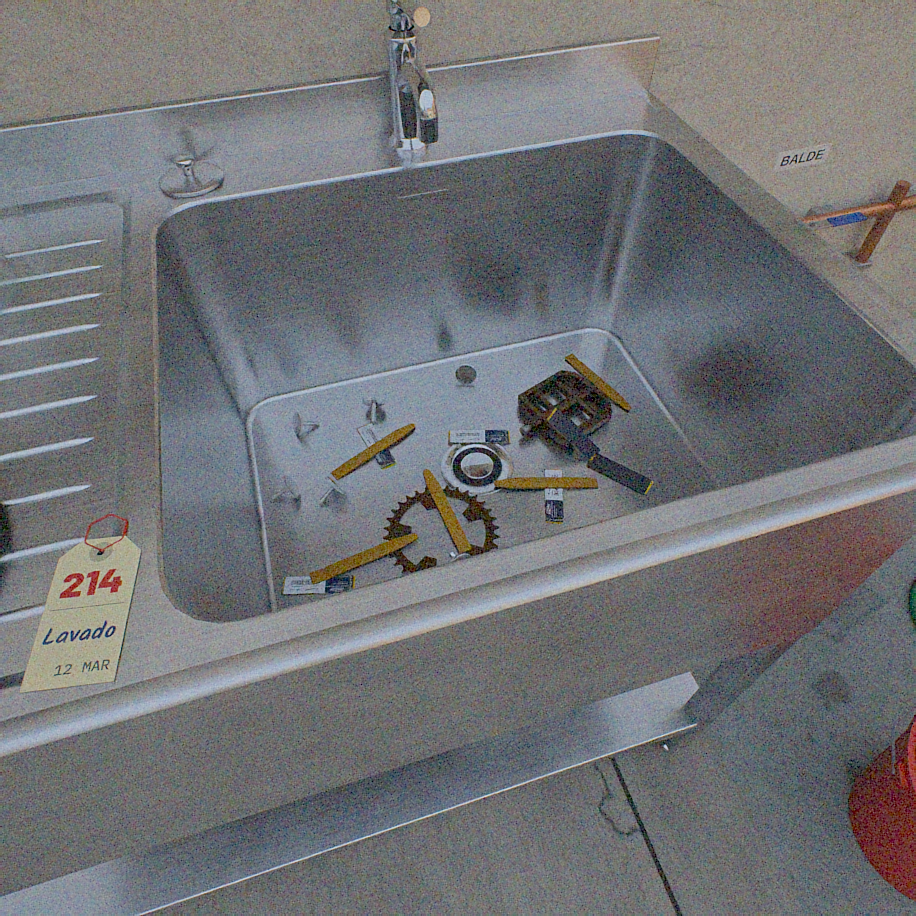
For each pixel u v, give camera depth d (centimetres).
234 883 87.9
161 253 62.6
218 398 70.9
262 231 69.8
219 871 88.6
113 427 47.2
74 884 88.0
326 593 68.8
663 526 40.3
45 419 47.8
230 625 36.7
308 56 67.4
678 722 99.8
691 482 77.1
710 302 71.1
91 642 36.1
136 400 48.0
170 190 65.9
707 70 81.7
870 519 44.0
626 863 105.3
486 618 37.6
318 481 78.2
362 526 74.1
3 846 44.8
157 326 53.8
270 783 51.9
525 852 106.5
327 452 81.0
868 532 47.9
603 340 93.2
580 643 47.9
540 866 105.3
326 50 67.5
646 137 73.5
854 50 85.6
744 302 65.9
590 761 96.7
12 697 34.4
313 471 79.2
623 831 108.2
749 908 101.3
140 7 60.3
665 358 82.2
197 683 34.5
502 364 90.5
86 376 50.6
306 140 72.3
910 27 85.4
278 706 40.0
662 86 81.5
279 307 77.2
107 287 57.8
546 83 75.3
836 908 100.7
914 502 44.0
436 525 74.0
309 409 85.7
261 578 67.3
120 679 34.9
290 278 74.9
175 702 34.1
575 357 90.7
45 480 44.3
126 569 38.9
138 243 61.0
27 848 46.6
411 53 63.8
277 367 83.7
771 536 41.0
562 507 74.9
